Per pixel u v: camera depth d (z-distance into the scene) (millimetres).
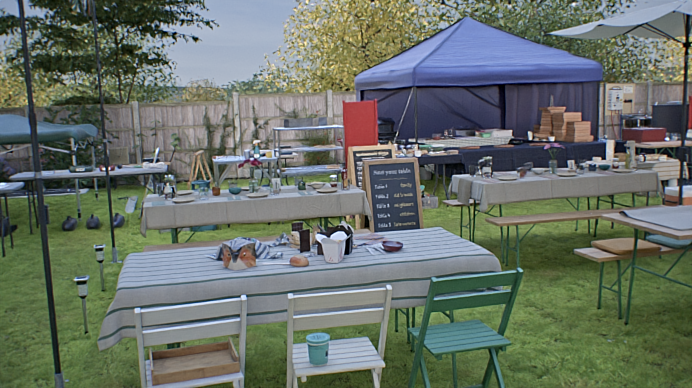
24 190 11958
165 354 2902
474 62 10079
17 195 11535
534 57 10462
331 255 3248
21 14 3251
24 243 7586
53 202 10822
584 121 10628
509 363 3843
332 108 13875
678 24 7244
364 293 2682
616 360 3802
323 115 13839
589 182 6158
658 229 3780
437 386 3562
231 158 8043
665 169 7315
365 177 6614
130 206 10223
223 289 3015
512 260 6215
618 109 15245
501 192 5943
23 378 3830
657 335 4152
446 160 8967
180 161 13291
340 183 6195
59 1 12810
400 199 6677
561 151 9914
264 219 5441
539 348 3985
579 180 6133
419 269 3243
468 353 4010
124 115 12913
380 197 6630
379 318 2781
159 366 2817
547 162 9877
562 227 7592
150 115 13032
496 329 4427
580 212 6023
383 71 11144
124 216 9201
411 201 6702
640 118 14887
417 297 3247
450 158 8982
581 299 5001
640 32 7442
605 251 4553
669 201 7727
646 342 4079
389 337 4344
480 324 3225
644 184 6300
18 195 11539
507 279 2900
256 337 4381
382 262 3215
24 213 9755
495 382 3619
